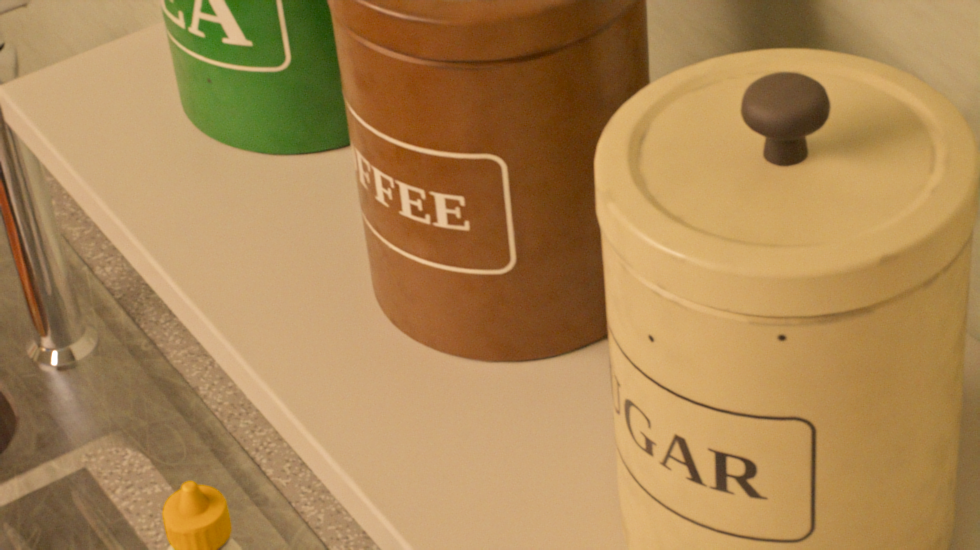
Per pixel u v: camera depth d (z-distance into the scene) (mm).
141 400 1428
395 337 763
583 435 718
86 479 1385
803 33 754
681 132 609
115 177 849
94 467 1387
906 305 576
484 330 739
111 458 1392
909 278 570
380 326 768
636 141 607
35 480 1384
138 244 816
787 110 579
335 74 829
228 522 1057
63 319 1442
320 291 786
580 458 710
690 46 822
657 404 611
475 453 716
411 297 745
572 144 697
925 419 609
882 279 565
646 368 607
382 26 674
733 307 570
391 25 671
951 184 580
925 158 591
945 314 592
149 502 1359
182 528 1041
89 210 854
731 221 577
